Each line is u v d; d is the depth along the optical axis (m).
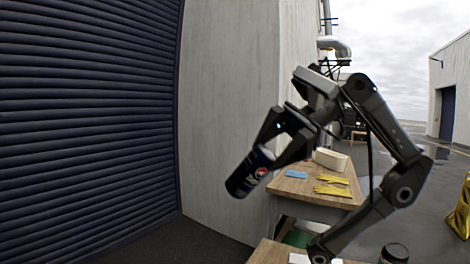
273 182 1.151
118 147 1.343
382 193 0.331
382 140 0.244
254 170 0.328
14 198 0.595
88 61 1.034
